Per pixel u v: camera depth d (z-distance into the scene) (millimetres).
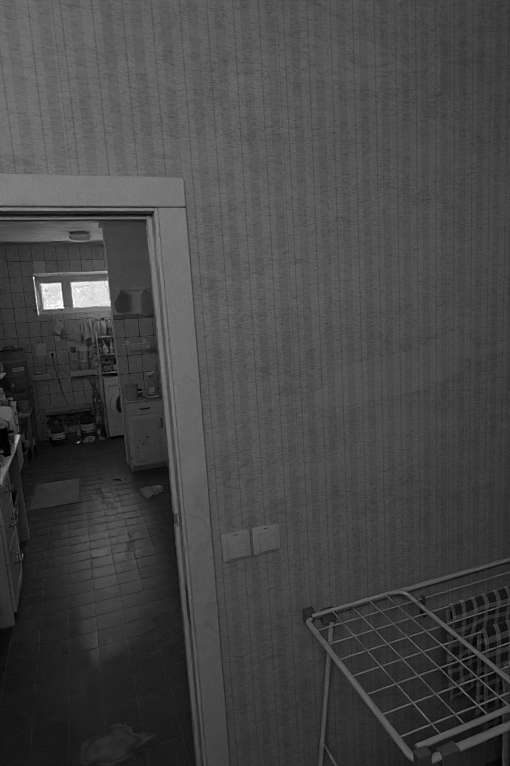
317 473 1505
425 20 1430
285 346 1415
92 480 5547
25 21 1102
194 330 1306
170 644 2801
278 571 1503
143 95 1203
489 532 1775
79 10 1134
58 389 7354
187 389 1320
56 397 7359
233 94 1275
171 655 2714
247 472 1426
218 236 1309
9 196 1123
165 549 3890
